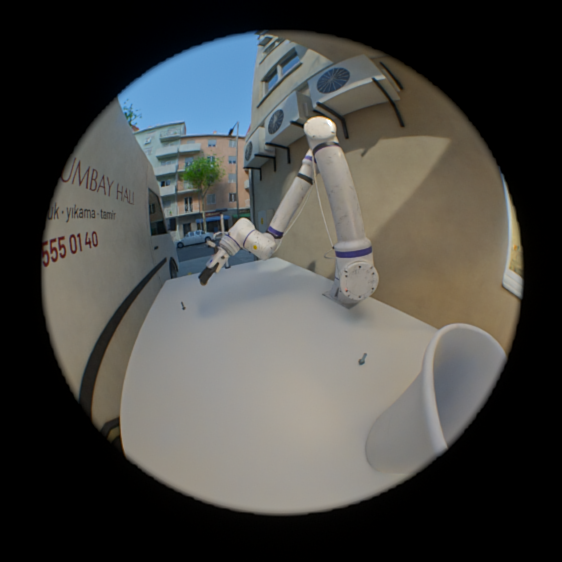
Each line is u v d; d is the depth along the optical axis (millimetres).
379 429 115
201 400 257
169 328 535
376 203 987
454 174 290
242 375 365
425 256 723
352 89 364
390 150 664
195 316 651
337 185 420
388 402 209
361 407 226
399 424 74
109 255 487
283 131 1217
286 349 473
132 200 787
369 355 392
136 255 948
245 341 512
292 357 437
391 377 282
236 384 331
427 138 323
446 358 120
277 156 1963
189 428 160
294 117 964
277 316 666
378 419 158
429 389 58
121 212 615
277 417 237
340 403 256
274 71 1028
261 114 1933
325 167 416
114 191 441
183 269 4400
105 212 387
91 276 283
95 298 297
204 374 348
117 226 579
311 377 354
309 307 724
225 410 244
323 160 406
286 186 1995
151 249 1404
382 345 418
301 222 1925
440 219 541
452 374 94
